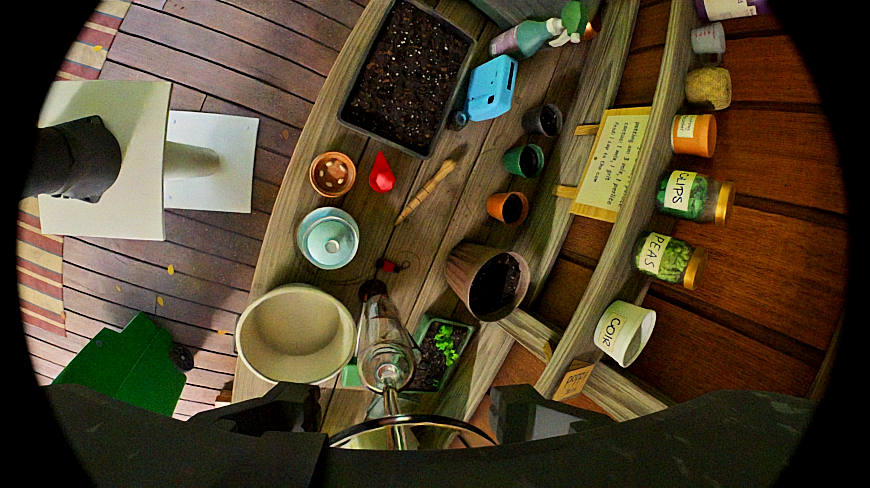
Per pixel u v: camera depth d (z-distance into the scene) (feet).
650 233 1.247
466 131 1.953
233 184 3.494
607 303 1.209
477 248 2.016
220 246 3.668
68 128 0.770
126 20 1.964
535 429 0.245
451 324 2.247
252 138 3.432
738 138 1.147
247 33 2.917
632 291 1.329
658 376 1.295
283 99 3.488
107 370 2.095
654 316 1.145
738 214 1.118
